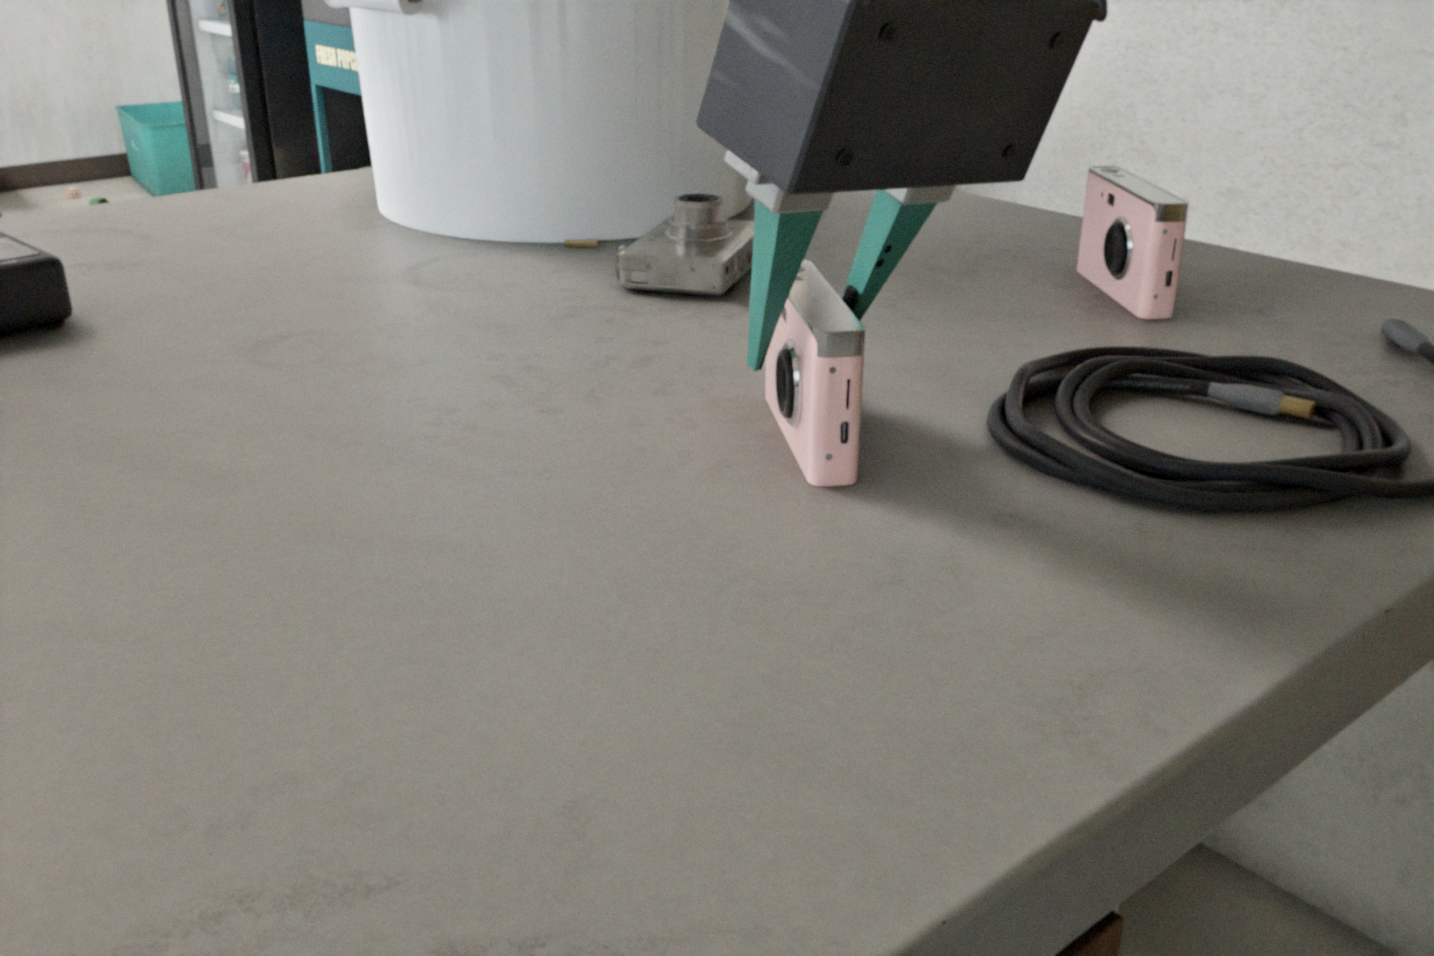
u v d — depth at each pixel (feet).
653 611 1.329
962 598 1.355
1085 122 8.137
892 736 1.133
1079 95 8.120
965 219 2.922
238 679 1.213
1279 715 1.212
